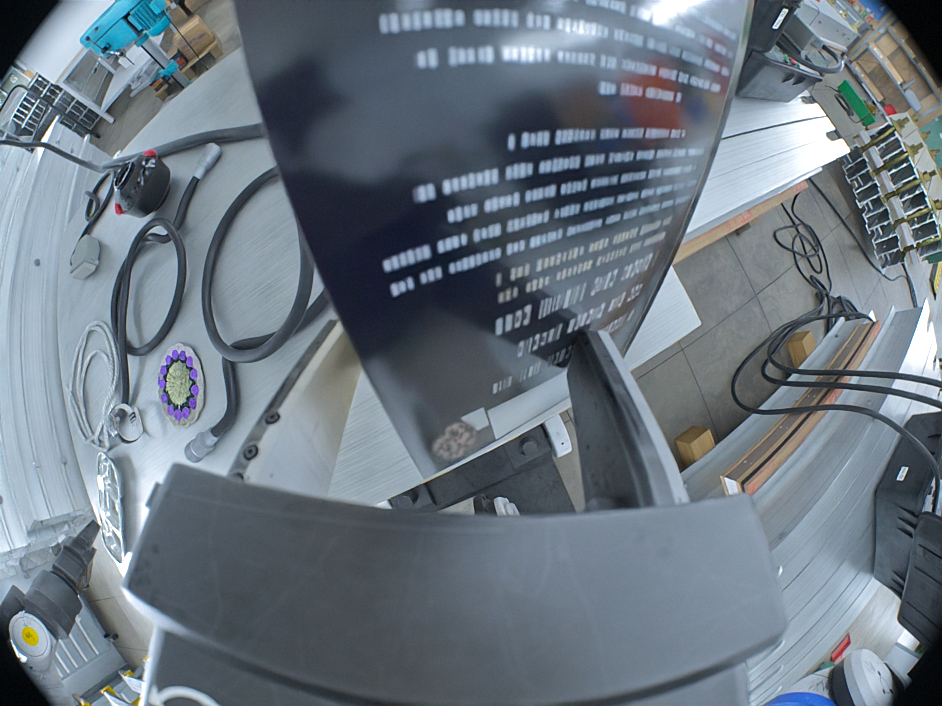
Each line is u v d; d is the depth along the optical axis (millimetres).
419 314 55
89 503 383
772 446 637
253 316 348
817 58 891
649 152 51
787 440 608
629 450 57
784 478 564
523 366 87
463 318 62
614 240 67
